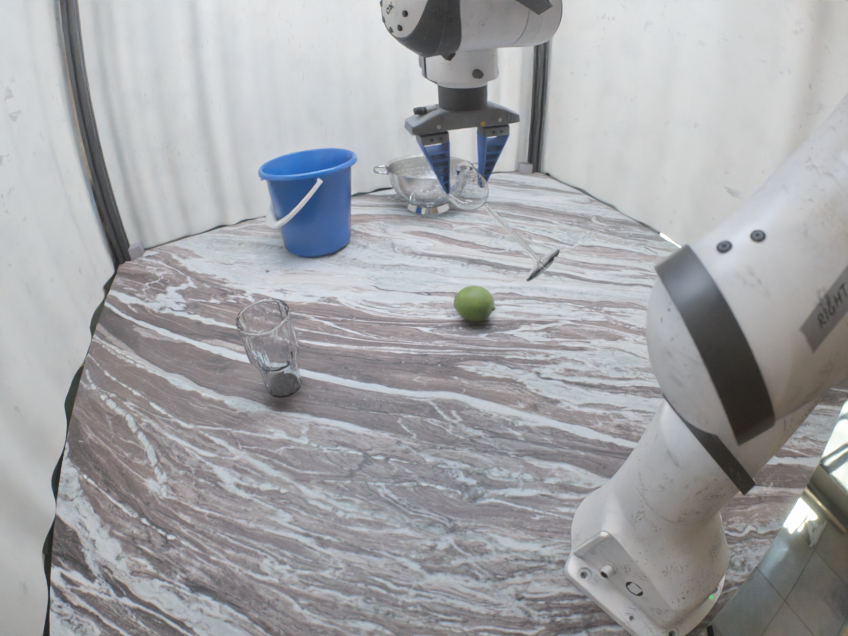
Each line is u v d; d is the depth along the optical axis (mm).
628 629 278
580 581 331
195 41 760
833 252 98
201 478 445
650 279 816
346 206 871
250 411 544
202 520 396
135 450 467
